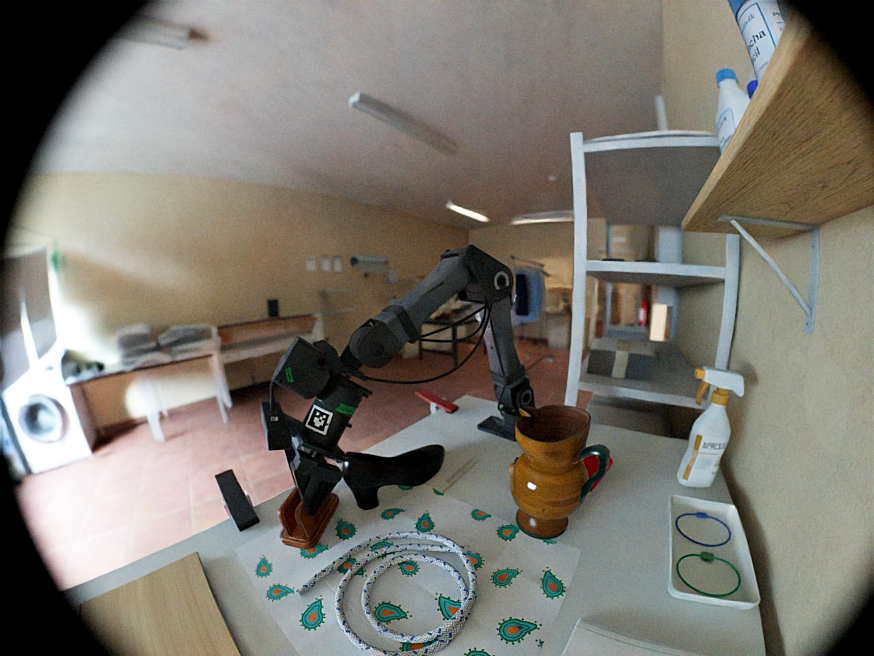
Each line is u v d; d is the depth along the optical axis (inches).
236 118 53.19
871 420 4.25
